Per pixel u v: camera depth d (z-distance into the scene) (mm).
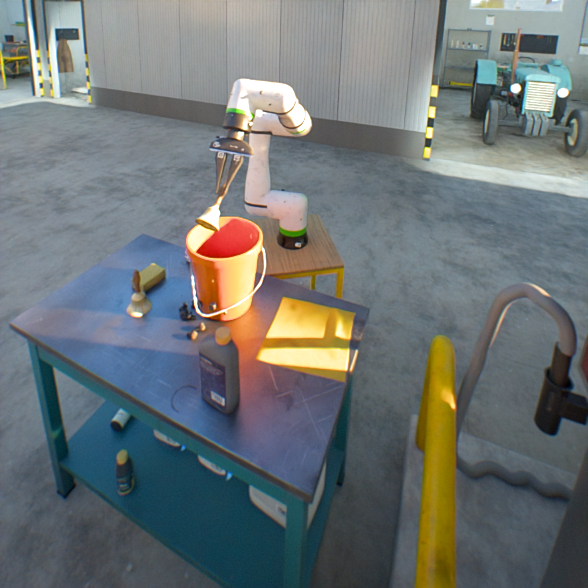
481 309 2359
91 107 7377
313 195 3936
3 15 13459
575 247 3066
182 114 6643
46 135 5536
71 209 3431
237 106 1227
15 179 3997
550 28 10078
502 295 1015
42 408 1233
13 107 7133
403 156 5176
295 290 1356
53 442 1253
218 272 1128
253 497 1180
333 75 5377
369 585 1124
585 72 9927
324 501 1202
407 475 1330
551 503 1241
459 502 1247
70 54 8595
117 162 4618
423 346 2069
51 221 3208
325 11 5252
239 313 1213
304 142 5689
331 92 5436
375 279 2637
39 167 4351
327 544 1222
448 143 5851
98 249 2852
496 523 1188
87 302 1247
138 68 6879
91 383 1070
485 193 4086
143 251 1549
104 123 6297
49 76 7994
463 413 1162
